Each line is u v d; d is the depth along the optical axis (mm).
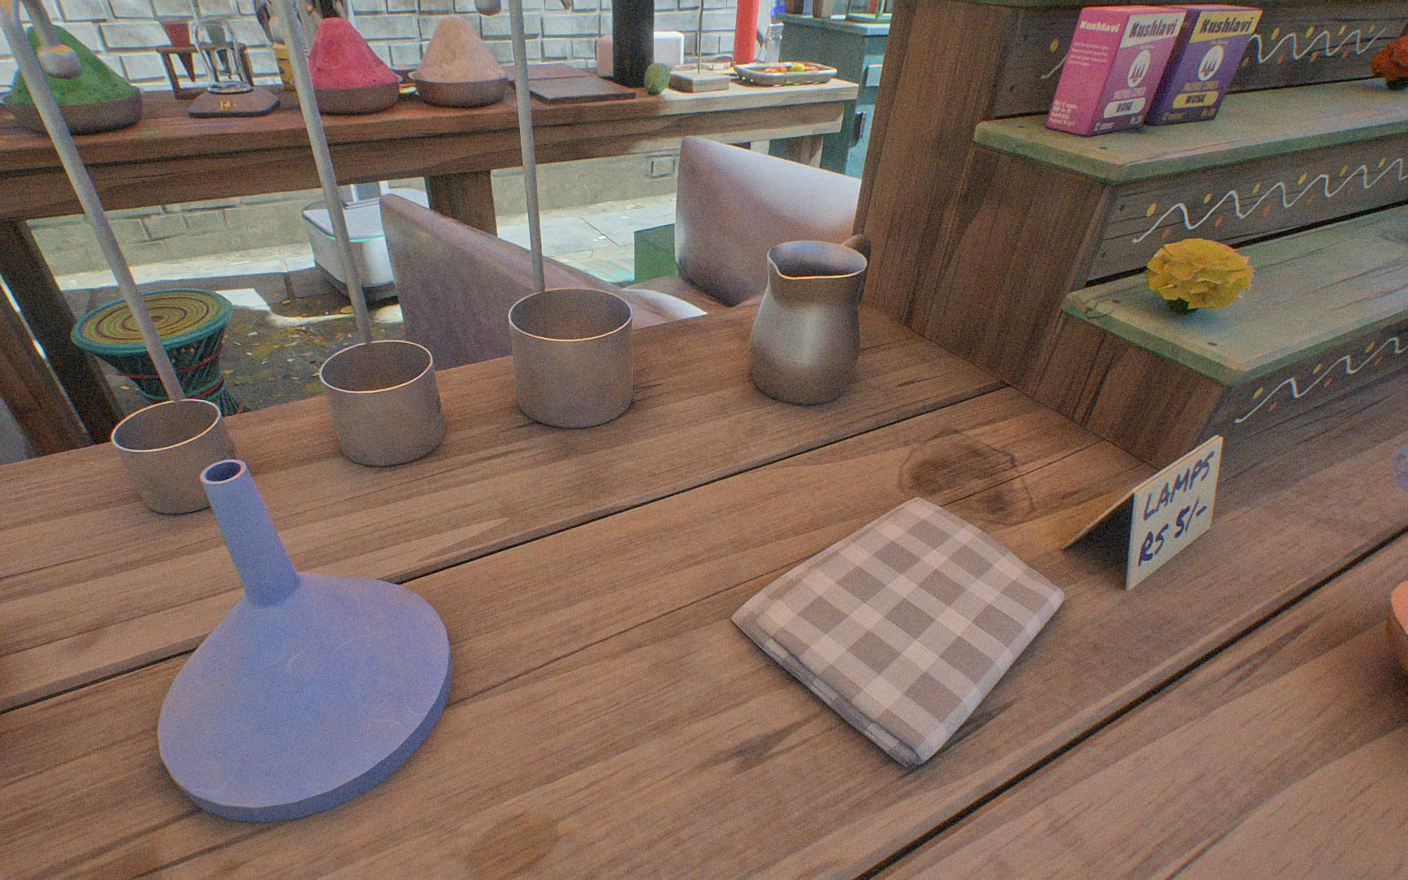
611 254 2880
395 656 257
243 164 1294
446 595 315
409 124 1376
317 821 235
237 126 1283
